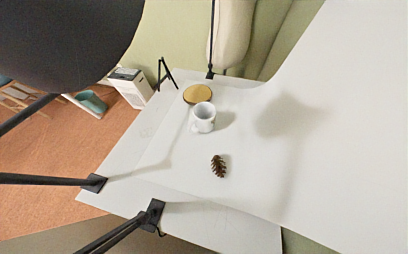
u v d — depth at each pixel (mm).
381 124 130
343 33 207
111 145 1159
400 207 104
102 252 151
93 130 1253
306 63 287
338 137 170
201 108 404
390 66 135
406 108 115
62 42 51
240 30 530
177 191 320
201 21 757
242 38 567
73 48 54
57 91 73
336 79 197
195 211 296
